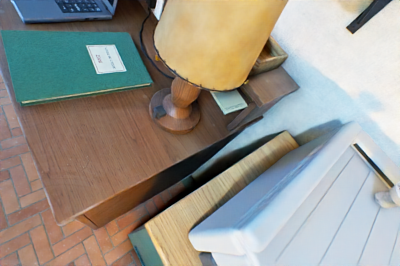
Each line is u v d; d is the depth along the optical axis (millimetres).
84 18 545
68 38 475
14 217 847
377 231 275
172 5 258
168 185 954
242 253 207
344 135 337
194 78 290
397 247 274
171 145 463
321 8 440
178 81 403
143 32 629
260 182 362
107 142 408
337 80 463
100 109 439
